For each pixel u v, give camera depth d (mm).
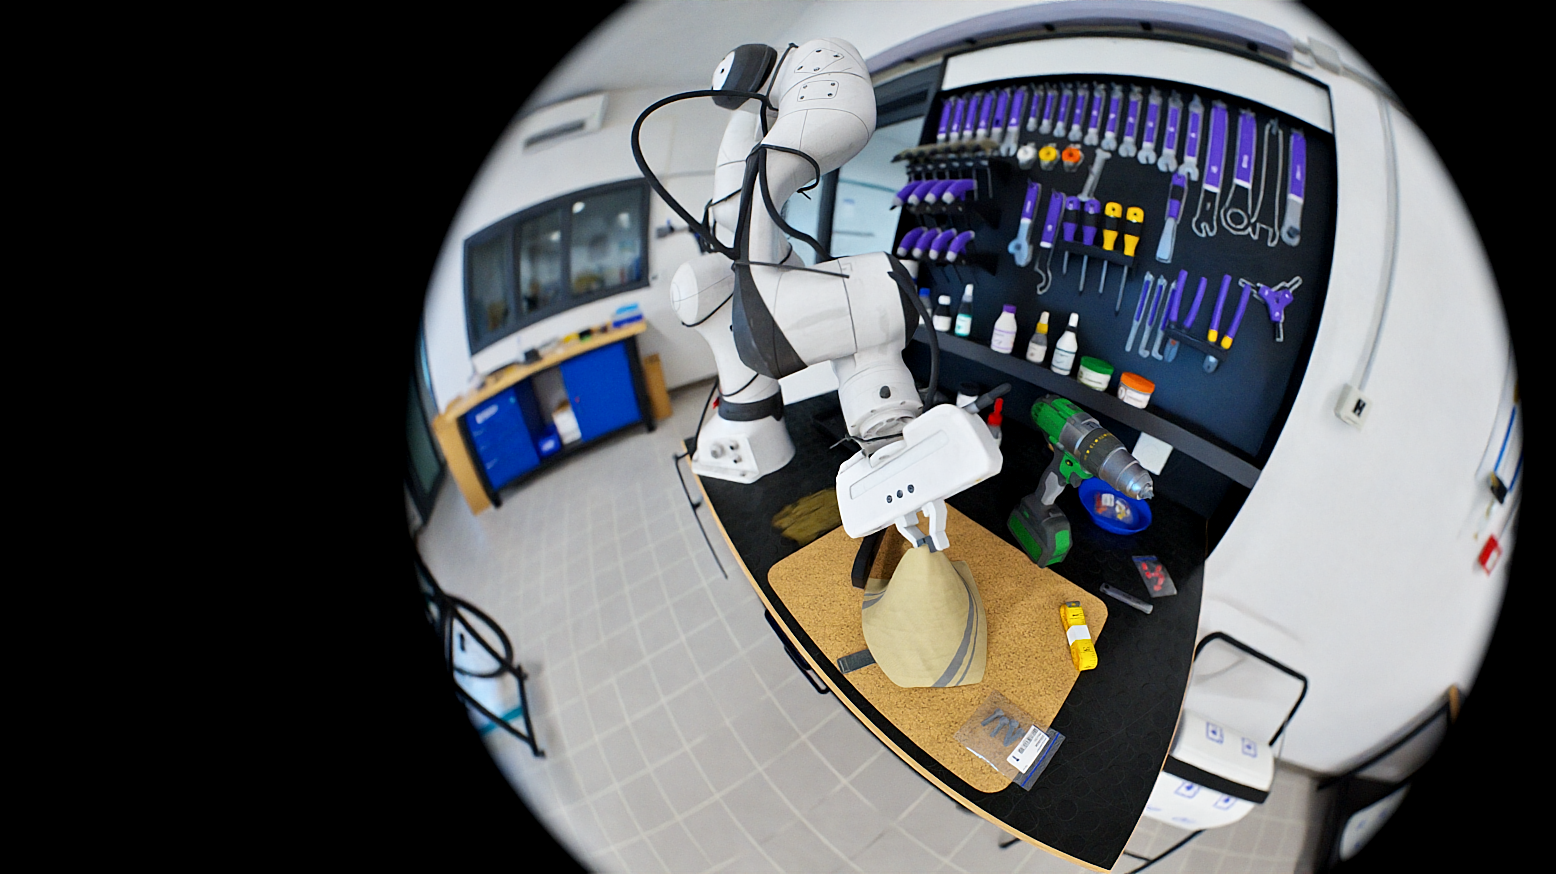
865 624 345
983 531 525
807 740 754
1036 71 443
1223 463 483
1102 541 545
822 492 540
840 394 340
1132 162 457
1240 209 367
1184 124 349
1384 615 309
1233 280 435
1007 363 702
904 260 873
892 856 469
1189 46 209
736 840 352
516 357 865
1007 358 698
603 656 635
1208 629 730
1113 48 312
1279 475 522
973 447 280
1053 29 336
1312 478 465
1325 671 453
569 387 1176
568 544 918
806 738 759
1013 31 377
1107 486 677
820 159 226
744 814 448
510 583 485
